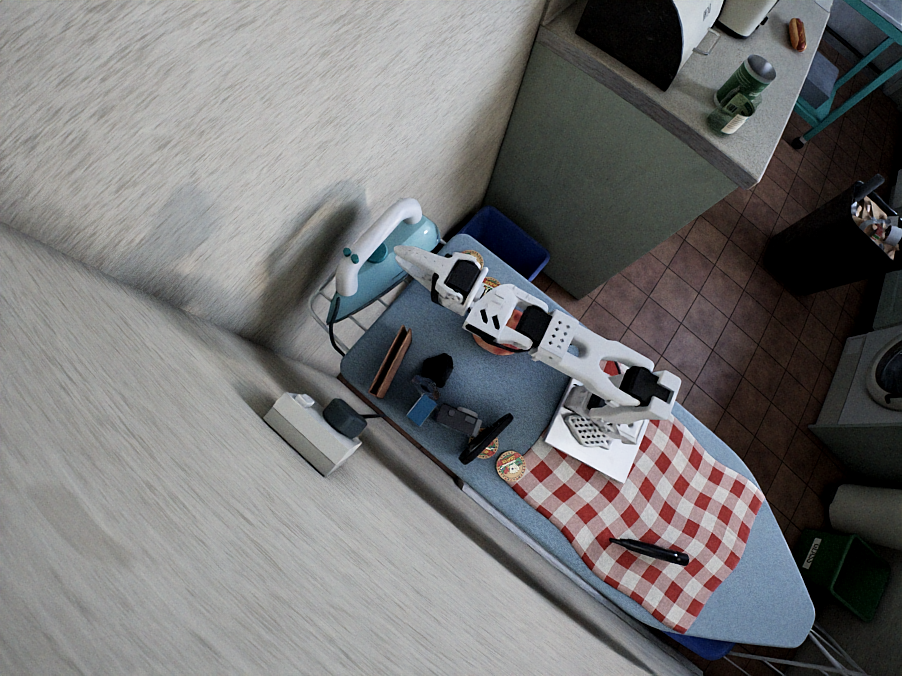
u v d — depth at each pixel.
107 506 0.121
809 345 1.575
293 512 0.233
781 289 1.635
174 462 0.179
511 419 0.545
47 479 0.108
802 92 1.658
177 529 0.140
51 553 0.088
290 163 0.459
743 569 0.555
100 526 0.111
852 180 1.846
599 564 0.551
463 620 0.271
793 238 1.493
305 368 0.955
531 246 1.351
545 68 0.826
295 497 0.255
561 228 1.270
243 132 0.368
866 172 1.875
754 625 0.532
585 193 1.064
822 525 1.380
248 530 0.178
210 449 0.221
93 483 0.124
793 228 1.531
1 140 0.197
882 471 1.273
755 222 1.714
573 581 1.143
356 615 0.180
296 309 0.760
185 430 0.216
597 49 0.736
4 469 0.096
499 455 0.586
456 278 0.350
